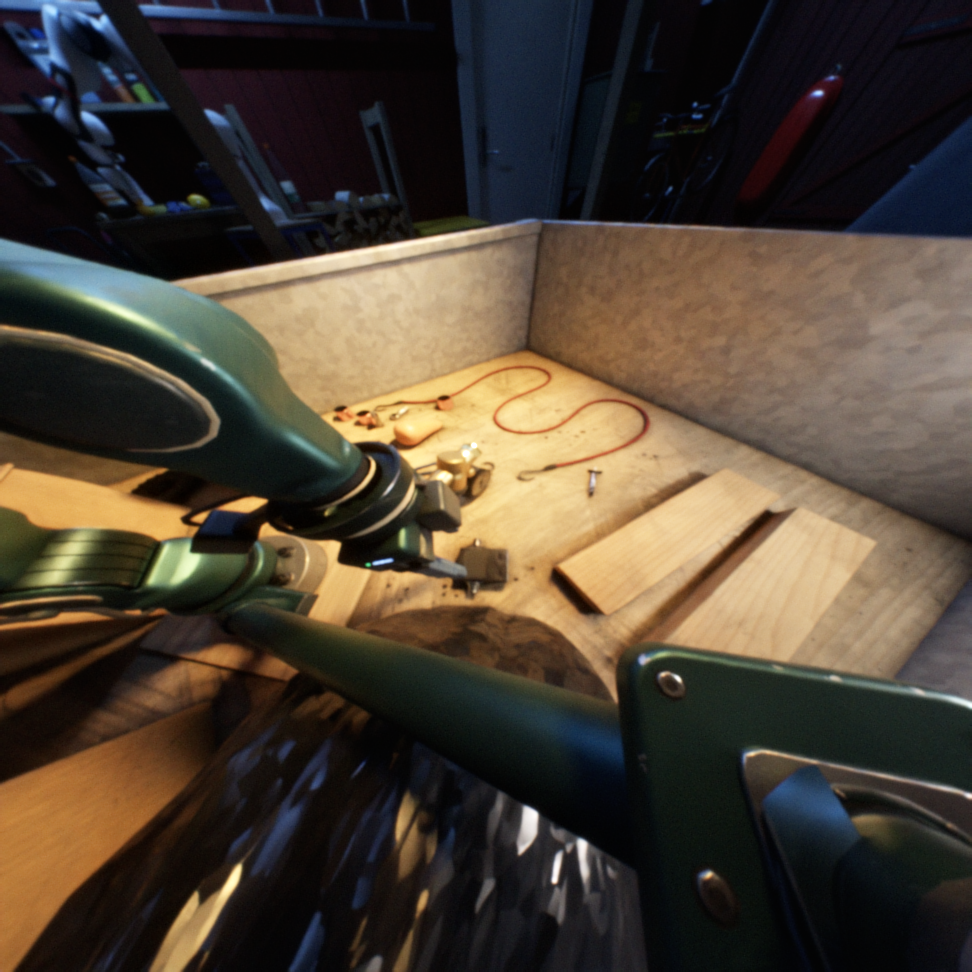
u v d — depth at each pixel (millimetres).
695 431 503
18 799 165
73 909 81
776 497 359
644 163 2738
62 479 329
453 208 2277
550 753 50
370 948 61
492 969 63
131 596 205
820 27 2117
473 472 369
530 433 529
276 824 84
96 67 977
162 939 65
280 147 1620
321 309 455
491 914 69
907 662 264
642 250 414
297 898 68
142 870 85
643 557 318
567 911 75
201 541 112
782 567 299
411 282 489
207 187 1378
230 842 80
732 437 485
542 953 68
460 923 66
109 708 287
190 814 94
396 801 84
